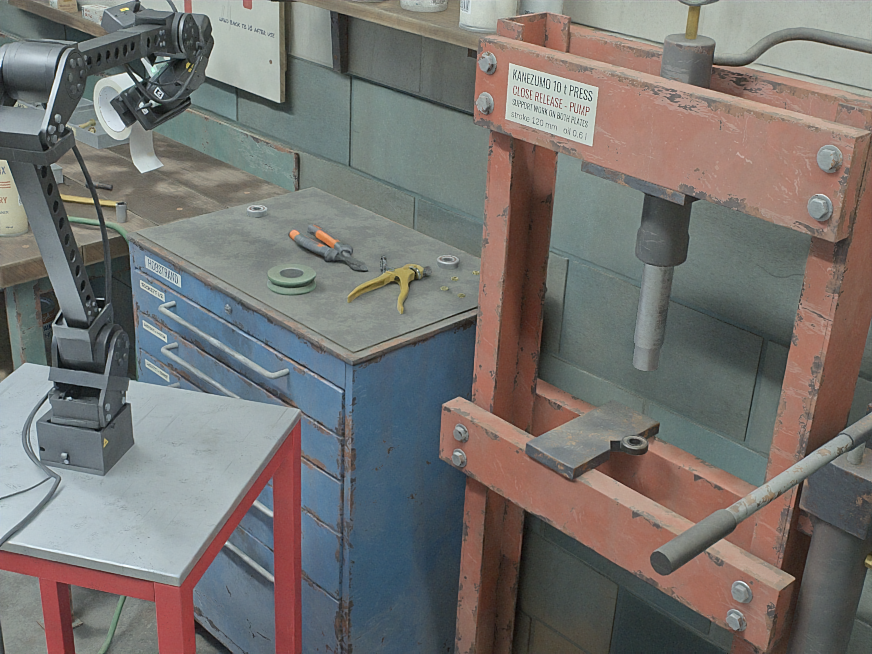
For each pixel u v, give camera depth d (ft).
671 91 4.570
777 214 4.378
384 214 8.053
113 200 8.333
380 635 7.036
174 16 5.663
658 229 5.031
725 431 6.448
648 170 4.751
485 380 5.994
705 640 6.975
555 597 7.846
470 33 6.063
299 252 7.239
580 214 6.781
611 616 7.502
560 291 7.051
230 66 8.672
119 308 11.309
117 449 5.348
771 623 4.901
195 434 5.608
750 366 6.212
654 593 7.165
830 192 4.199
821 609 4.867
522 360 6.209
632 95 4.708
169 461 5.389
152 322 7.478
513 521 6.616
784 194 4.335
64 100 4.469
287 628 6.334
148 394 5.928
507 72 5.159
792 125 4.236
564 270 6.983
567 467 5.492
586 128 4.922
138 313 7.583
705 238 6.190
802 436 4.704
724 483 5.525
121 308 11.278
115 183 8.650
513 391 6.314
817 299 4.488
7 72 4.455
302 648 7.214
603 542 5.491
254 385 6.787
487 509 6.530
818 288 4.473
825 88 4.667
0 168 7.446
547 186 5.749
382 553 6.774
